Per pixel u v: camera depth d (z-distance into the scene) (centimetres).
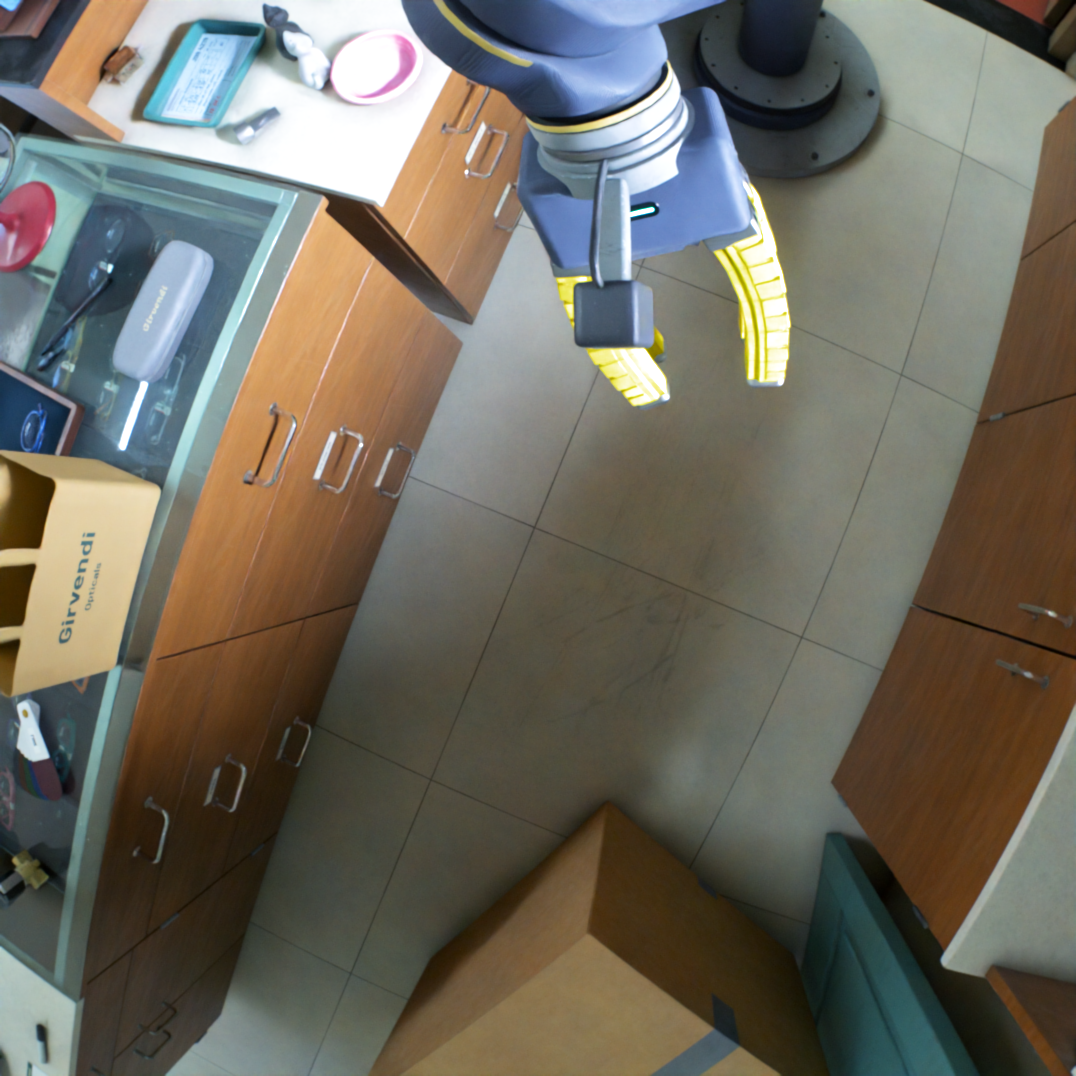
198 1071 187.9
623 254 28.6
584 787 170.0
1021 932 76.1
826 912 150.5
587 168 29.7
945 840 96.2
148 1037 128.0
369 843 177.3
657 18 23.2
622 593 168.1
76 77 97.0
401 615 174.9
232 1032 185.3
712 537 165.2
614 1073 108.6
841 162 157.8
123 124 101.5
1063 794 75.5
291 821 180.0
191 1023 153.5
